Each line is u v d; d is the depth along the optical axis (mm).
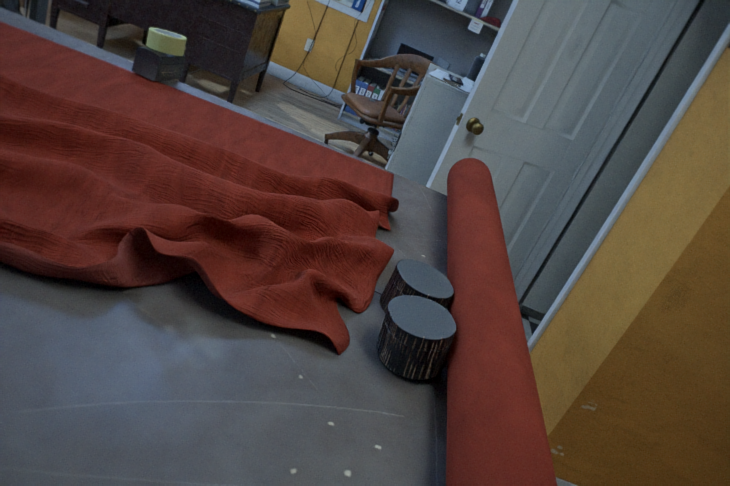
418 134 2949
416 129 2939
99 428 632
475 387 786
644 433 1914
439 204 1666
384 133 5197
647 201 1953
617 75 2580
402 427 824
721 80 1785
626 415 1891
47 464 573
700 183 1677
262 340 867
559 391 2019
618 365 1813
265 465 678
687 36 2545
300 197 1139
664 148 1983
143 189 1071
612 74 2569
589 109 2641
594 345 1910
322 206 1182
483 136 2553
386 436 796
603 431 1930
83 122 1201
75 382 671
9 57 1380
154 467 619
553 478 667
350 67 5491
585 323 2038
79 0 4060
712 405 1835
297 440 729
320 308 980
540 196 2846
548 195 2857
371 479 722
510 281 1089
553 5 2304
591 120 2678
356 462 736
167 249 858
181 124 1434
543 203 2876
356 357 920
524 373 820
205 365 777
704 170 1683
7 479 544
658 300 1702
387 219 1408
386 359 920
